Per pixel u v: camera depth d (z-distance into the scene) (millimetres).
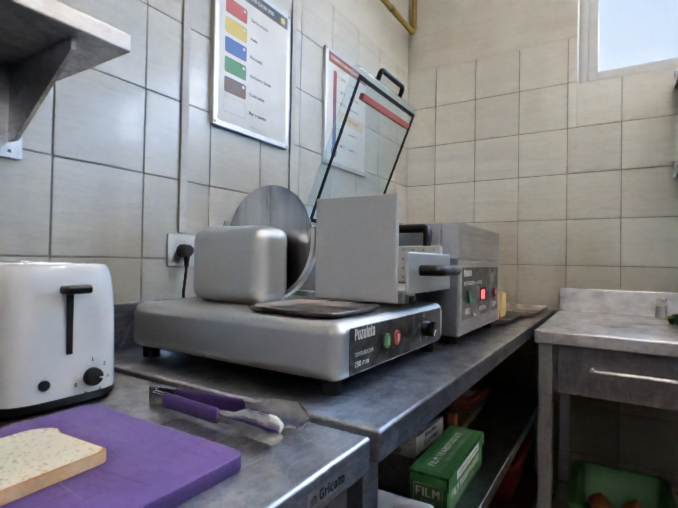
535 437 1952
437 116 2297
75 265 600
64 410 576
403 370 822
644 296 1778
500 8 2143
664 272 1776
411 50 2386
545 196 2015
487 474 1185
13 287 537
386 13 2165
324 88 1692
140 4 1050
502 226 2113
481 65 2182
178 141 1143
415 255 854
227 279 897
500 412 1681
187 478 374
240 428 498
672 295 1730
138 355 908
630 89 1851
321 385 671
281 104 1467
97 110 965
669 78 1781
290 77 1530
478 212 2174
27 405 541
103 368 621
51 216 889
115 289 1003
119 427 483
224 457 415
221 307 827
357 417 570
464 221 2211
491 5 2166
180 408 561
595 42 2015
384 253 838
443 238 1095
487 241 1298
